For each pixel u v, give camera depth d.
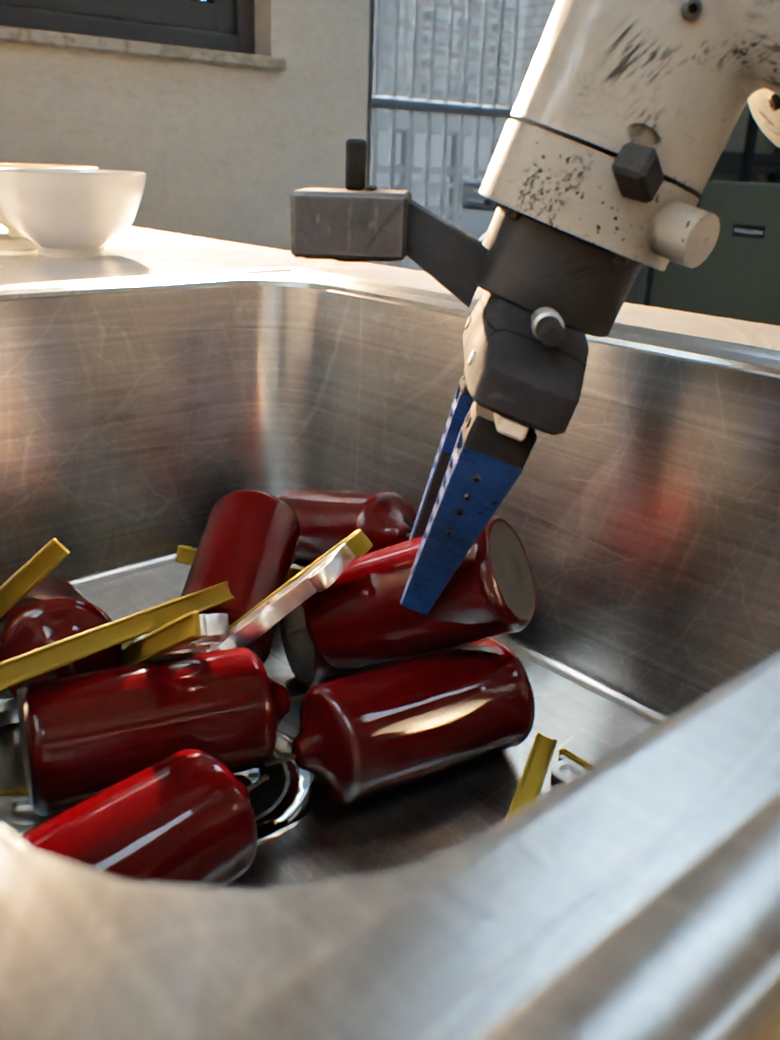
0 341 0.515
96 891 0.105
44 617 0.388
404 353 0.553
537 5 4.498
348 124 2.025
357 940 0.099
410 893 0.106
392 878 0.108
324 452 0.622
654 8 0.297
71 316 0.538
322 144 1.996
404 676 0.391
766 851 0.112
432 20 4.207
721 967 0.095
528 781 0.373
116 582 0.582
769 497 0.402
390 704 0.378
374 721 0.372
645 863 0.112
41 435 0.542
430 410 0.544
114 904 0.103
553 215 0.321
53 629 0.388
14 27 1.523
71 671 0.371
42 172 0.662
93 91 1.651
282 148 1.935
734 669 0.426
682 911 0.103
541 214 0.323
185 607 0.410
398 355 0.557
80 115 1.648
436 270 0.352
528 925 0.102
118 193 0.692
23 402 0.530
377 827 0.378
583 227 0.320
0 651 0.385
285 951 0.098
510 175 0.330
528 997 0.093
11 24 1.584
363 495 0.548
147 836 0.302
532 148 0.323
